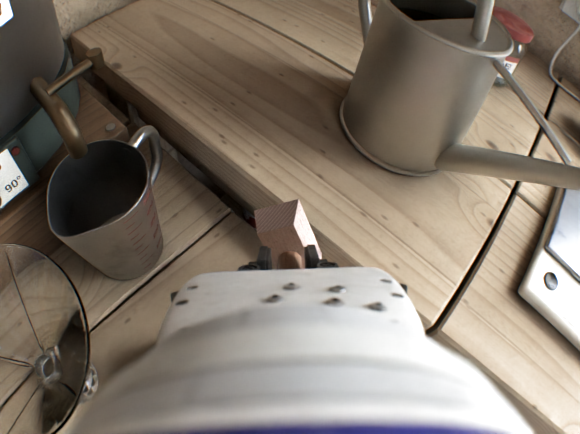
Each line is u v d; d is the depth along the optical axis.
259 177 0.364
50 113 0.238
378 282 0.162
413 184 0.379
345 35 0.514
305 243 0.283
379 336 0.057
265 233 0.270
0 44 0.200
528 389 0.272
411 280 0.323
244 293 0.150
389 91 0.321
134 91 0.428
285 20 0.521
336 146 0.394
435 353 0.056
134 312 0.344
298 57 0.471
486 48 0.263
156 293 0.357
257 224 0.278
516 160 0.282
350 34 0.517
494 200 0.381
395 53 0.293
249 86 0.431
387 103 0.330
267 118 0.406
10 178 0.270
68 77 0.245
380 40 0.303
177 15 0.510
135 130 0.461
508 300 0.319
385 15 0.286
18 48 0.220
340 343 0.053
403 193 0.371
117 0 0.535
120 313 0.341
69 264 0.360
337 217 0.349
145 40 0.470
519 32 0.411
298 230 0.272
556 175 0.245
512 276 0.333
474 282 0.327
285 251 0.281
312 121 0.410
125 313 0.342
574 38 0.515
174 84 0.424
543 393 0.269
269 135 0.393
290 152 0.384
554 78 0.549
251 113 0.408
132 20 0.499
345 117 0.399
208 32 0.488
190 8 0.523
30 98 0.257
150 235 0.328
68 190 0.312
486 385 0.053
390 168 0.378
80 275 0.356
